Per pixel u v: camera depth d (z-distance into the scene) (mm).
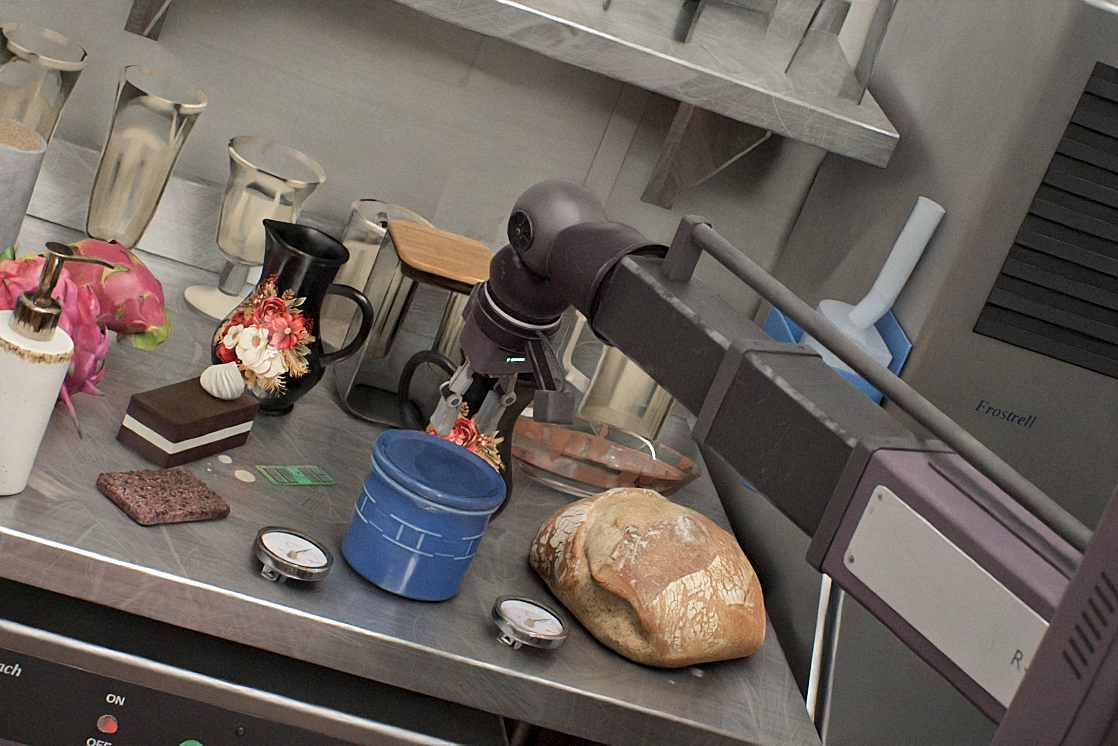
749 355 2095
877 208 2795
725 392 2106
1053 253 2594
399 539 2429
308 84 2894
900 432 2066
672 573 2496
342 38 2881
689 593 2495
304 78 2891
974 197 2590
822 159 2998
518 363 2364
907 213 2722
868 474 1994
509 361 2356
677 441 2996
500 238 2983
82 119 2876
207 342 2768
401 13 2879
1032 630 1884
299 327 2646
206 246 2914
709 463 3026
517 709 2421
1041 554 1928
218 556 2392
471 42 2900
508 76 2919
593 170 2966
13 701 2367
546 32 2620
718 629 2507
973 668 1917
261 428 2643
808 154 2994
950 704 2641
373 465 2441
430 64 2903
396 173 2942
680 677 2516
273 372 2640
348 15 2873
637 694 2456
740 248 3023
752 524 2865
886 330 2678
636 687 2467
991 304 2608
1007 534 1943
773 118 2681
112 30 2846
